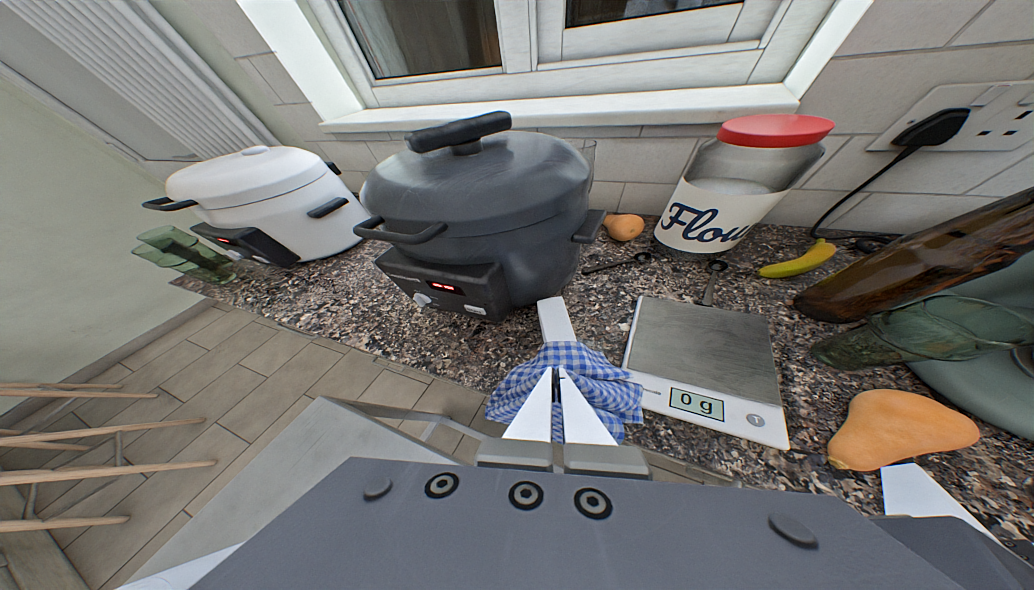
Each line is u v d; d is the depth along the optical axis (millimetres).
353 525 51
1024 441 243
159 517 970
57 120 1149
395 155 321
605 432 92
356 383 1284
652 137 450
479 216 233
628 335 370
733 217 361
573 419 102
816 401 285
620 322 387
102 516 992
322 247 556
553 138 303
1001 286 297
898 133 345
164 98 676
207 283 581
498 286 307
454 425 977
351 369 1346
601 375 281
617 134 463
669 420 287
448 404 1160
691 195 369
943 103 311
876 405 240
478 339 393
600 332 379
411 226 251
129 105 915
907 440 219
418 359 379
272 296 522
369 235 231
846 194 432
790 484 239
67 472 789
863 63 309
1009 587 68
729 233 390
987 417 246
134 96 706
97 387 1339
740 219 364
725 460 257
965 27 268
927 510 119
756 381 290
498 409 276
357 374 1320
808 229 494
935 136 325
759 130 293
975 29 267
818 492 233
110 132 1139
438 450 435
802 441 261
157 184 1454
